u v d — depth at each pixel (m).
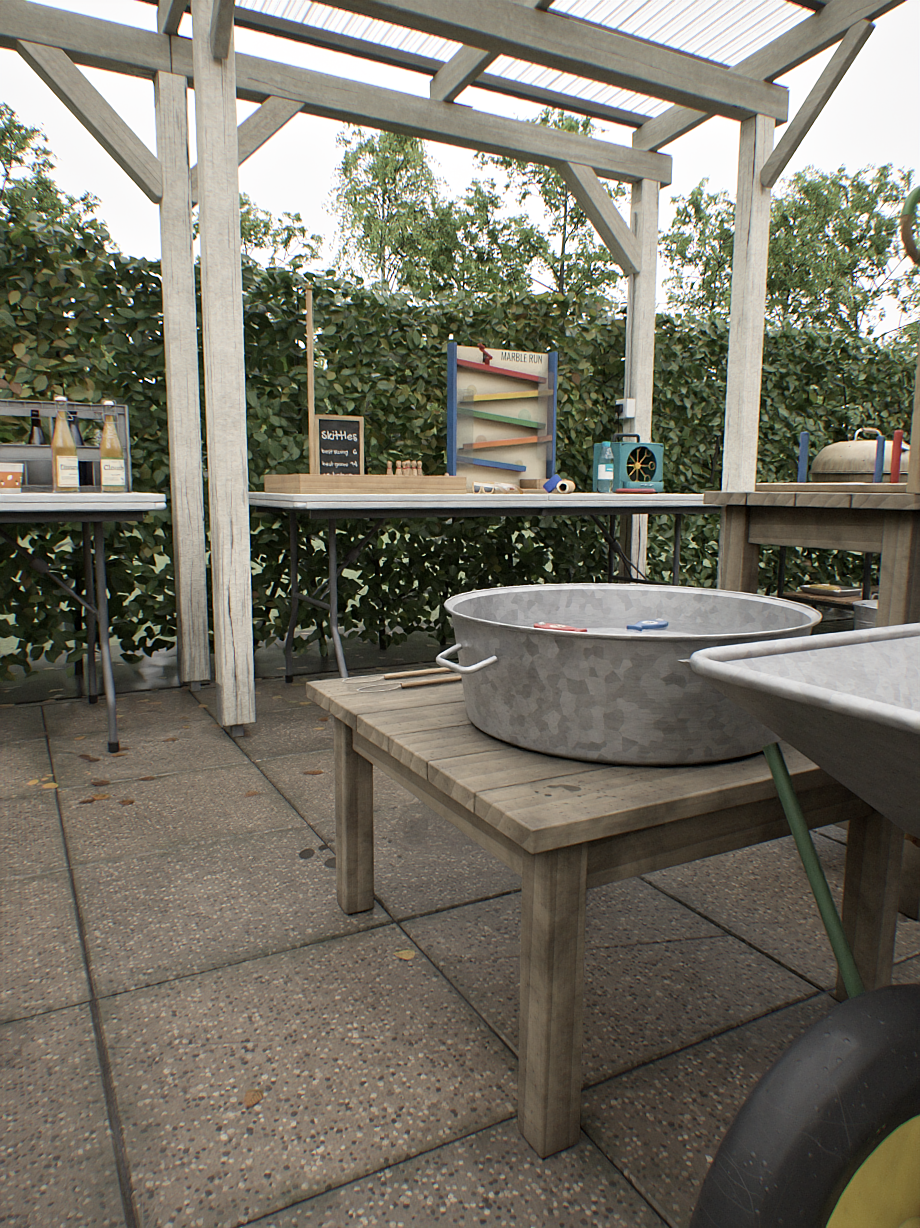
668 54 3.002
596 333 4.000
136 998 1.286
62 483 2.348
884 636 1.003
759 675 0.756
